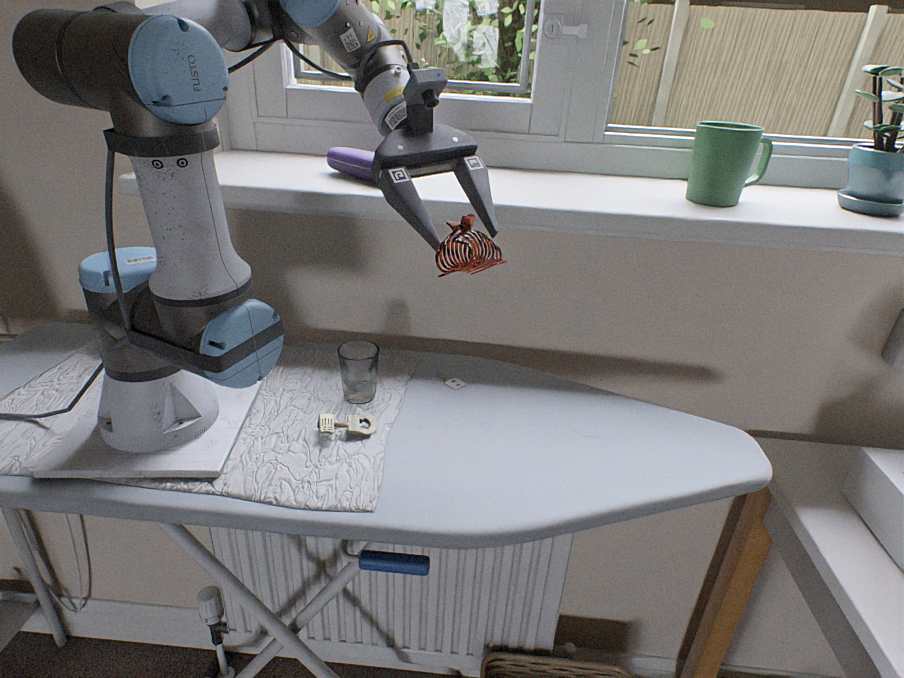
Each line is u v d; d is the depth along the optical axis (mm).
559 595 1082
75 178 878
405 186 580
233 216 886
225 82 460
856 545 761
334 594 918
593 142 1011
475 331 945
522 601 1089
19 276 963
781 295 877
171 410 646
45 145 858
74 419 704
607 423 755
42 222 916
